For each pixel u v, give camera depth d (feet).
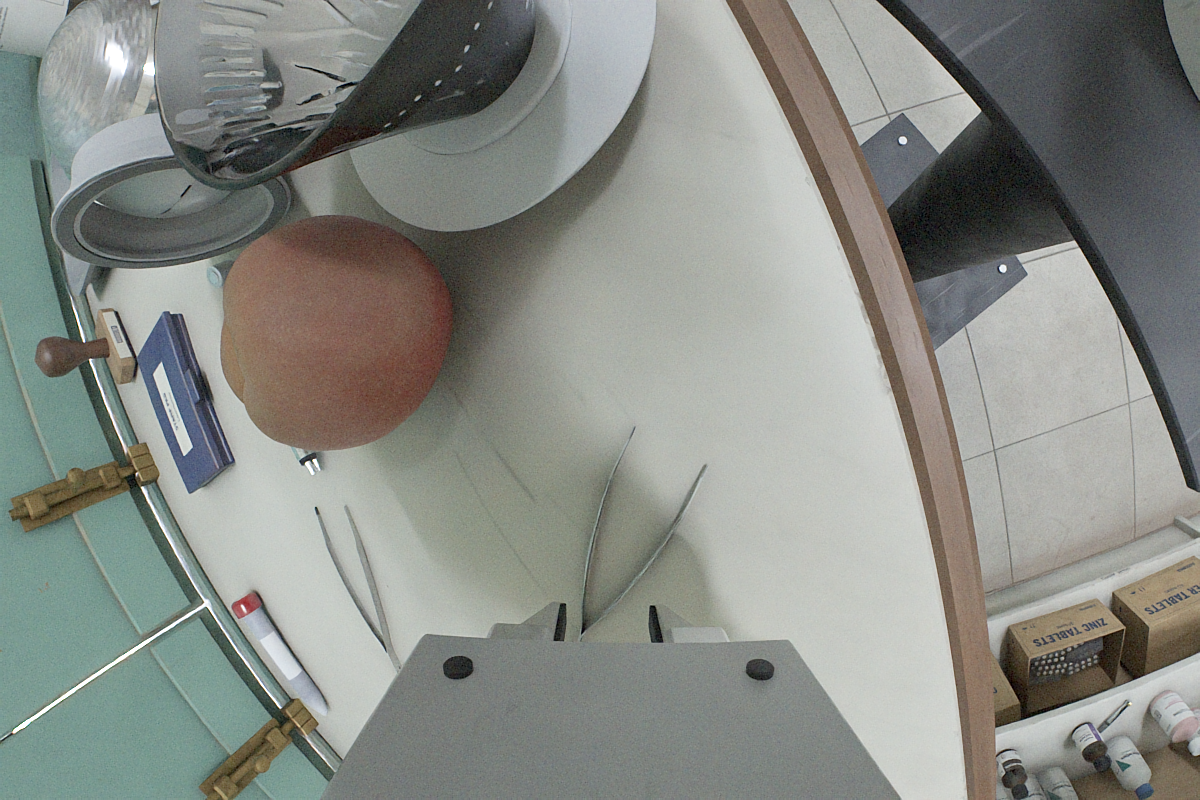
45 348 0.441
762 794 0.194
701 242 0.422
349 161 0.430
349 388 0.331
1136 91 0.354
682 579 0.576
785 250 0.412
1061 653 2.961
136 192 0.271
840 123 0.352
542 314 0.477
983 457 3.200
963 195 1.139
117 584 0.647
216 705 0.799
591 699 0.253
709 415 0.491
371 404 0.361
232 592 0.871
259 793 0.824
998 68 0.396
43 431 0.517
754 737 0.235
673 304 0.452
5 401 0.436
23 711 0.378
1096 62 0.354
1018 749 2.354
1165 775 2.019
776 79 0.347
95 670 0.556
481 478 0.574
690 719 0.246
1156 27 0.302
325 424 0.339
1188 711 1.804
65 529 0.558
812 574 0.542
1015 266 2.600
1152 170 0.393
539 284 0.464
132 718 0.602
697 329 0.458
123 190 0.257
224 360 0.313
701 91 0.360
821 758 0.220
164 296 0.566
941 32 0.393
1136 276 0.457
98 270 0.543
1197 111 0.334
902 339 0.423
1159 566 2.758
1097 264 0.478
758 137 0.371
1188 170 0.375
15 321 0.441
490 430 0.544
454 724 0.211
